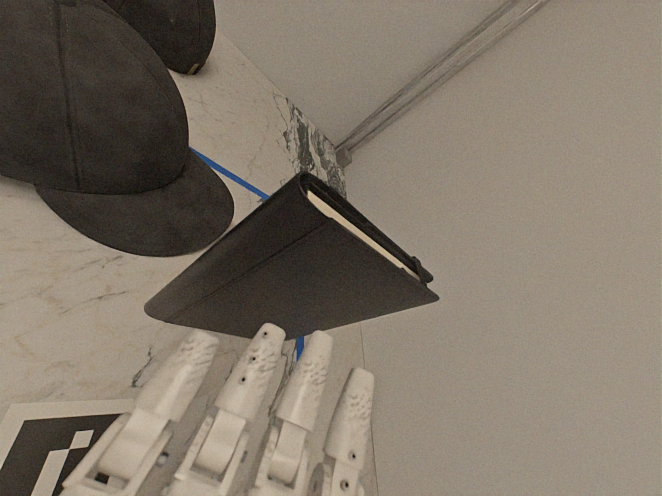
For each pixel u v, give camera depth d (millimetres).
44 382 169
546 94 402
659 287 249
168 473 197
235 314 215
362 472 346
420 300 189
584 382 259
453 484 300
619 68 345
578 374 264
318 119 687
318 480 74
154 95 188
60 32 148
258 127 484
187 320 229
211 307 200
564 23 427
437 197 473
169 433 65
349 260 137
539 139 383
